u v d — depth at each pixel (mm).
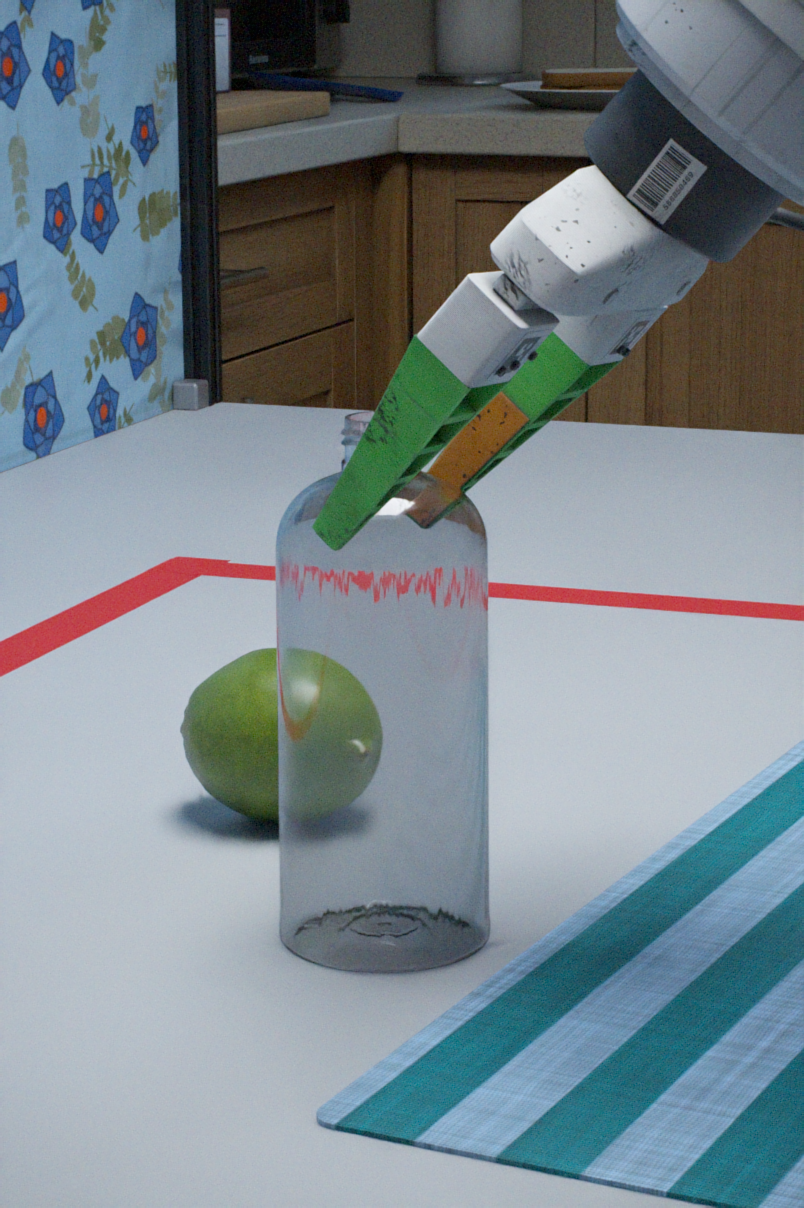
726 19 745
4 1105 758
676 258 806
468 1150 724
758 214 789
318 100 2688
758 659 1216
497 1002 824
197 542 1456
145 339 1817
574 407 2787
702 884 925
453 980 847
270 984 844
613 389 2767
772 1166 714
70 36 1691
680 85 754
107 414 1774
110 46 1741
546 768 1060
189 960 864
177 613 1305
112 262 1765
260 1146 732
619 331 853
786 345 2702
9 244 1639
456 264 2805
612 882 933
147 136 1798
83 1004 829
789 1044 792
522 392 865
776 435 1753
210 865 952
